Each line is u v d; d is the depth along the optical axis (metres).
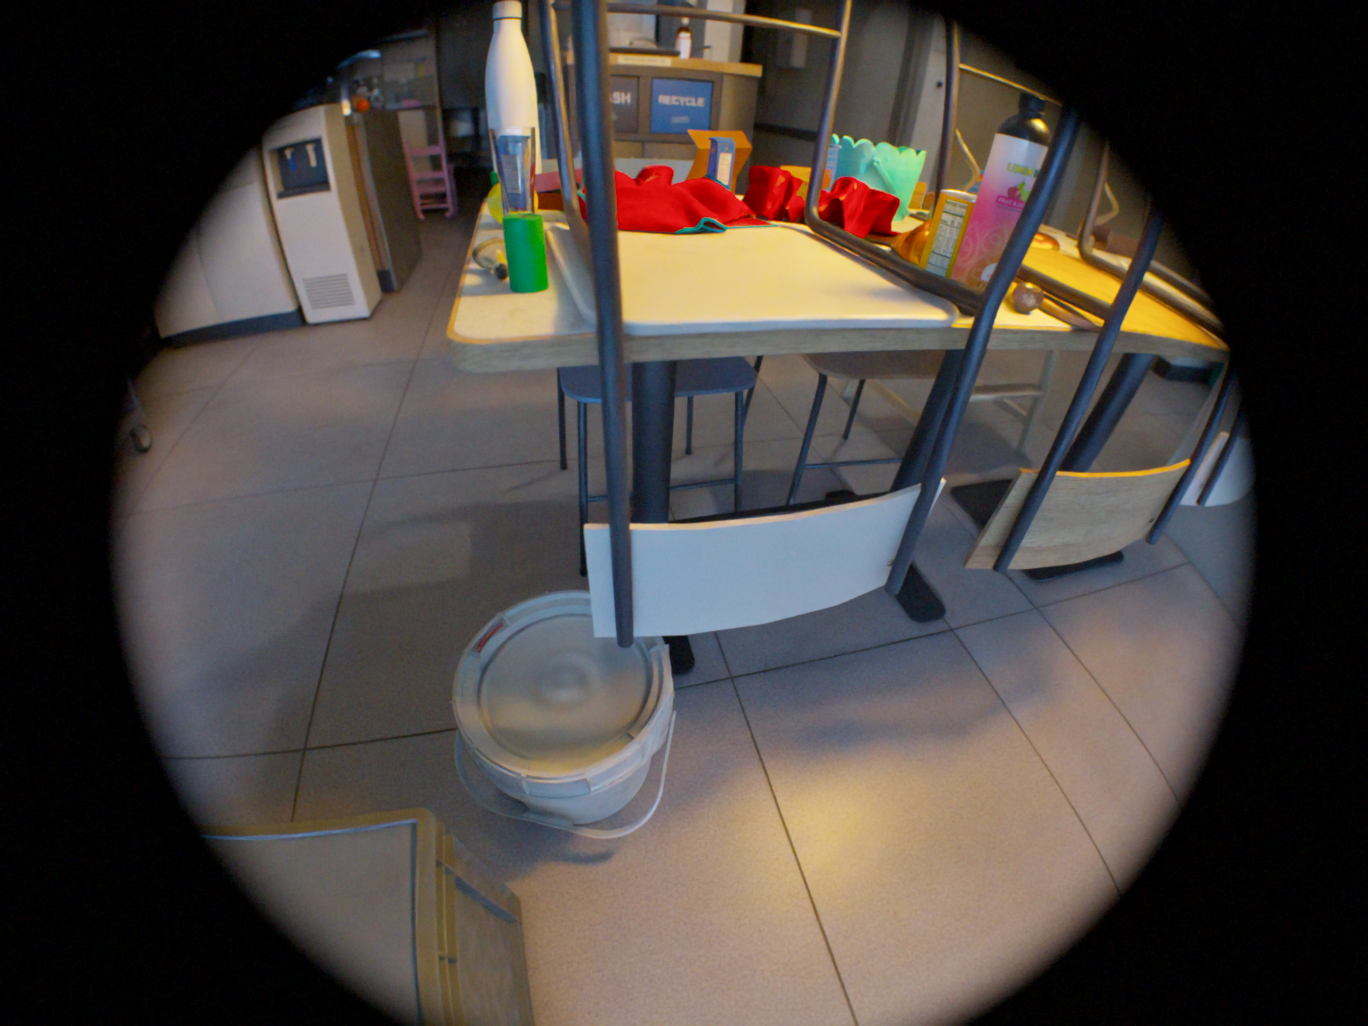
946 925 0.682
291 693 0.894
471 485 1.393
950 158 0.637
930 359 1.123
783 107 3.686
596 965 0.634
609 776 0.615
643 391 0.777
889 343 0.450
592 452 1.546
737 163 0.804
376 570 1.141
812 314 0.403
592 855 0.746
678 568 0.498
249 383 1.788
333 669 0.943
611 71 1.663
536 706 0.678
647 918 0.685
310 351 2.007
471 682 0.676
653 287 0.429
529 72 0.670
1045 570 1.255
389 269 2.498
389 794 0.782
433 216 4.135
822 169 0.615
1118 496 0.614
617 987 0.615
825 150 0.602
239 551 1.149
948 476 1.571
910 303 0.451
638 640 0.764
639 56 1.642
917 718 0.950
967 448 1.709
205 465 1.396
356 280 2.132
